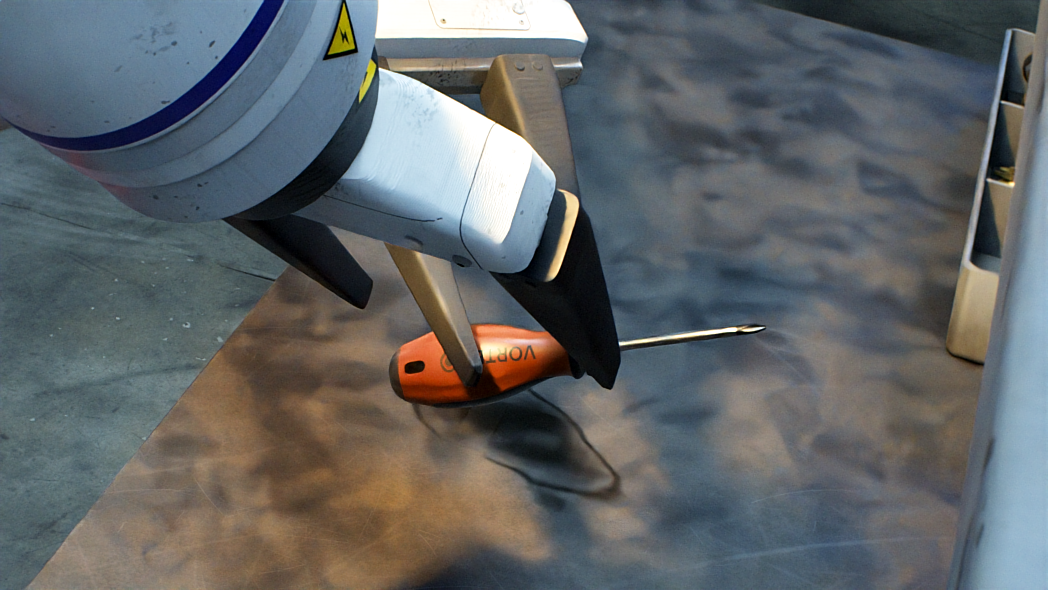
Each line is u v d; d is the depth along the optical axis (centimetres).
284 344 98.8
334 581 84.1
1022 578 14.3
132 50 41.3
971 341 103.1
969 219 117.6
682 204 115.2
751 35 137.3
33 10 39.0
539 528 88.5
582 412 96.4
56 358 260.8
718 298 106.7
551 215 55.2
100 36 40.5
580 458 93.1
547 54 79.4
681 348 102.1
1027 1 407.0
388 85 52.6
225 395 94.7
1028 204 19.7
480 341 71.4
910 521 91.5
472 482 90.8
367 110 52.0
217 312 273.8
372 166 52.1
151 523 86.1
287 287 103.4
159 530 85.8
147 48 41.5
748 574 87.1
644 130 122.9
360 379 96.9
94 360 261.3
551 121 76.6
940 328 106.5
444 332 70.5
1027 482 15.3
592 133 121.8
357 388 96.2
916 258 112.8
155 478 88.8
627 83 128.4
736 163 120.4
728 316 105.2
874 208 117.4
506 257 53.4
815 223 115.0
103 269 280.5
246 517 87.1
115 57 41.2
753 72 132.0
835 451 95.7
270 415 93.7
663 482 92.2
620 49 132.9
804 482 93.3
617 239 110.9
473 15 77.6
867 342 104.4
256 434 92.3
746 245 111.9
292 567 84.6
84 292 275.0
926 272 111.5
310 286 103.6
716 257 110.4
